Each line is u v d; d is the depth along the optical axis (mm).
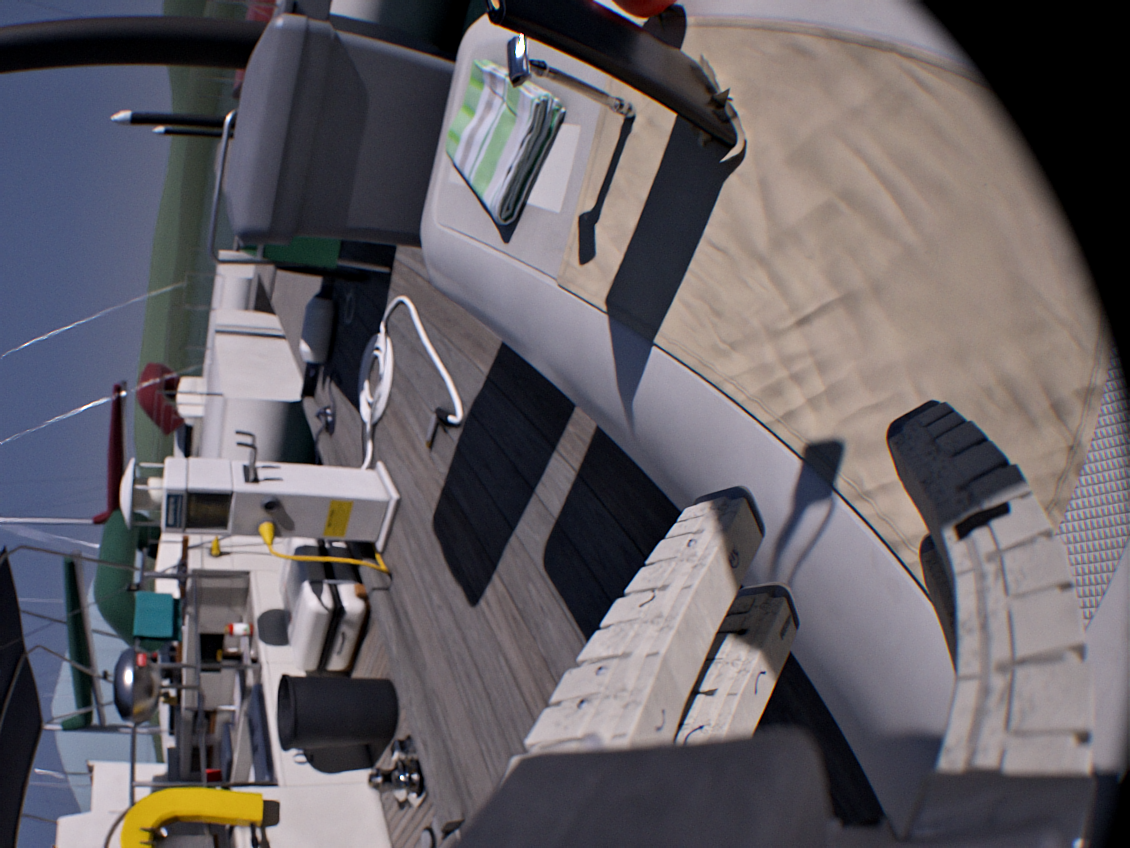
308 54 708
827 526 228
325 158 862
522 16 187
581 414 1328
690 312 316
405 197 930
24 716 4137
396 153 868
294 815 2505
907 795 169
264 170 852
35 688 4383
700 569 106
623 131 333
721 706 107
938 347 131
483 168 544
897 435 72
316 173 880
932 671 153
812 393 226
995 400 101
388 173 894
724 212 260
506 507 1700
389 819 2499
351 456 3248
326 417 3647
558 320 486
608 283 400
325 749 2798
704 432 327
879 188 133
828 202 174
